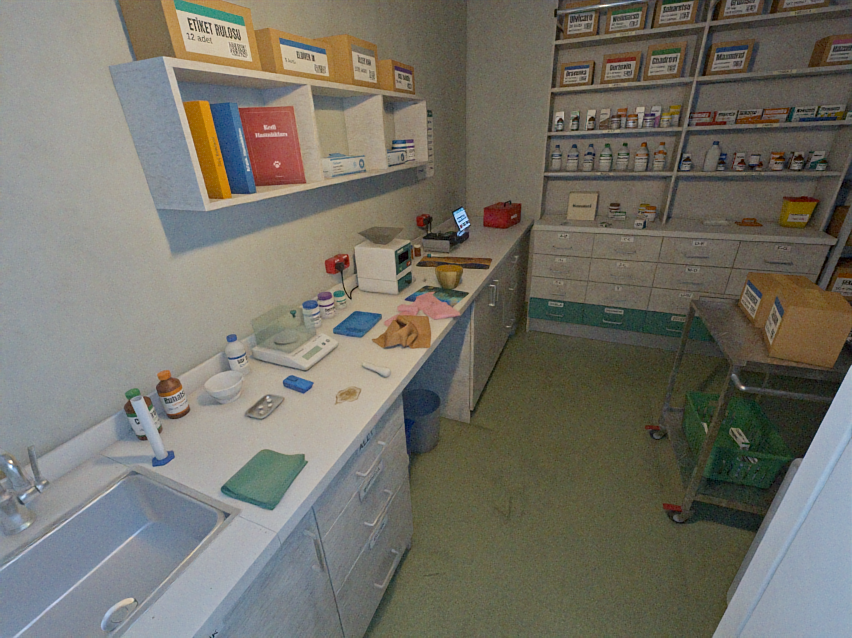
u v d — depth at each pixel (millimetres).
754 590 508
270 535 779
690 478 1699
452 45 2816
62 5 847
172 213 1127
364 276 1933
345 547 1097
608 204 3112
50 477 920
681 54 2416
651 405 2451
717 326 1595
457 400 2328
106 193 970
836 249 2378
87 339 975
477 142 3334
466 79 3168
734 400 1875
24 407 880
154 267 1101
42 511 853
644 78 2539
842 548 364
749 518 1731
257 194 1151
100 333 999
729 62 2352
